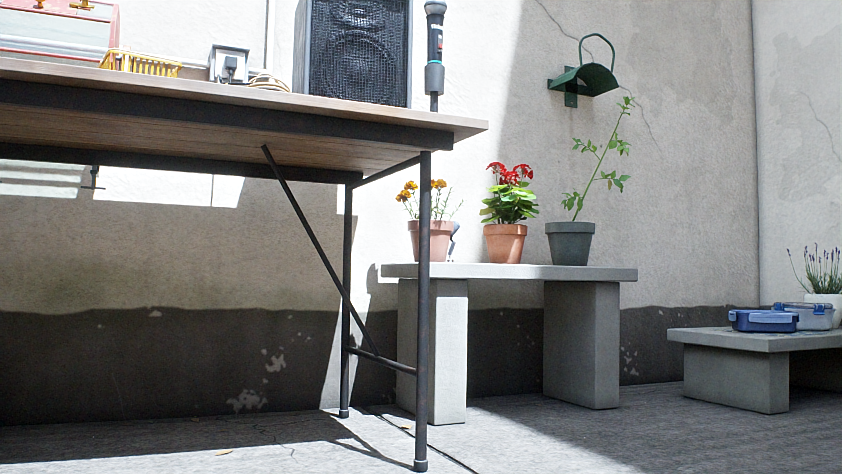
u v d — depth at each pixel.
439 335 1.701
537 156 2.277
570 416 1.827
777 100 2.698
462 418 1.718
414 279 1.843
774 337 1.834
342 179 1.816
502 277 1.757
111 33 1.371
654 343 2.472
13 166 1.587
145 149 1.545
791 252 2.614
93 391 1.642
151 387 1.703
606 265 2.387
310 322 1.899
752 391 1.897
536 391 2.227
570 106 2.347
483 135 2.185
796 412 1.874
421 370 1.286
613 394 1.943
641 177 2.484
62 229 1.630
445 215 2.108
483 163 2.180
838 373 2.213
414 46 2.090
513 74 2.251
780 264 2.660
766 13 2.755
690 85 2.629
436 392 1.689
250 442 1.480
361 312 1.968
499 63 2.228
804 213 2.566
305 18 1.497
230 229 1.813
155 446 1.416
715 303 2.629
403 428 1.666
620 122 2.452
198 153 1.590
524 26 2.282
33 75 0.962
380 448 1.452
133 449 1.387
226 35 1.833
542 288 2.258
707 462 1.356
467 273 1.712
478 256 2.154
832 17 2.467
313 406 1.890
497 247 1.919
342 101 1.165
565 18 2.364
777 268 2.673
